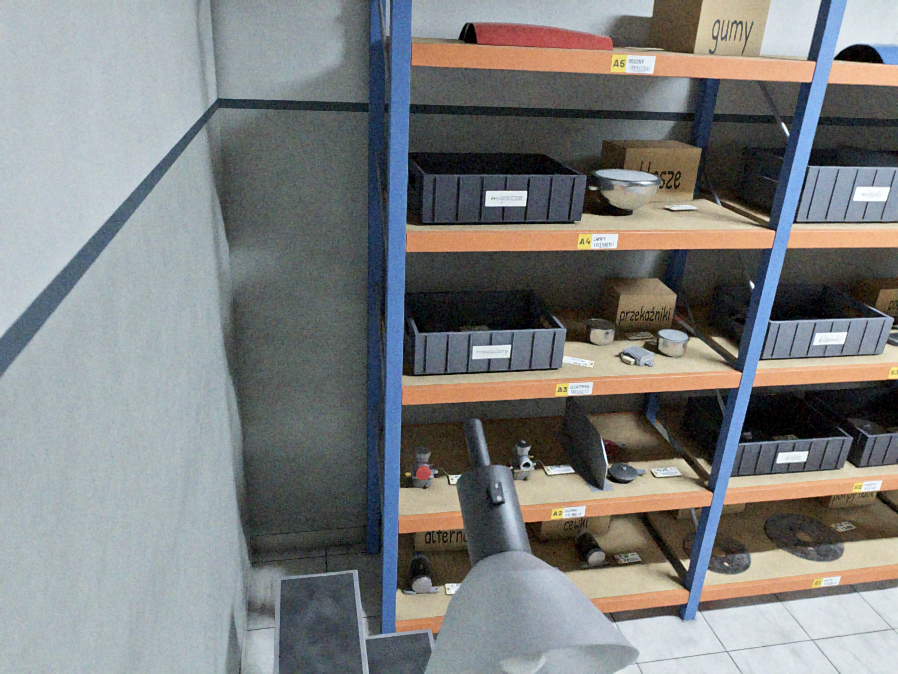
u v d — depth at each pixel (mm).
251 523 2451
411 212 1784
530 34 1563
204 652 1362
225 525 1759
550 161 1905
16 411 521
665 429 2469
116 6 852
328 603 1696
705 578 2325
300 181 2024
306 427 2343
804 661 2185
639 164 1980
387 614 2050
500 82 2022
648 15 2028
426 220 1665
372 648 1865
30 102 568
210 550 1486
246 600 2199
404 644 1882
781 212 1775
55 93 627
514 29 1562
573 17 1990
